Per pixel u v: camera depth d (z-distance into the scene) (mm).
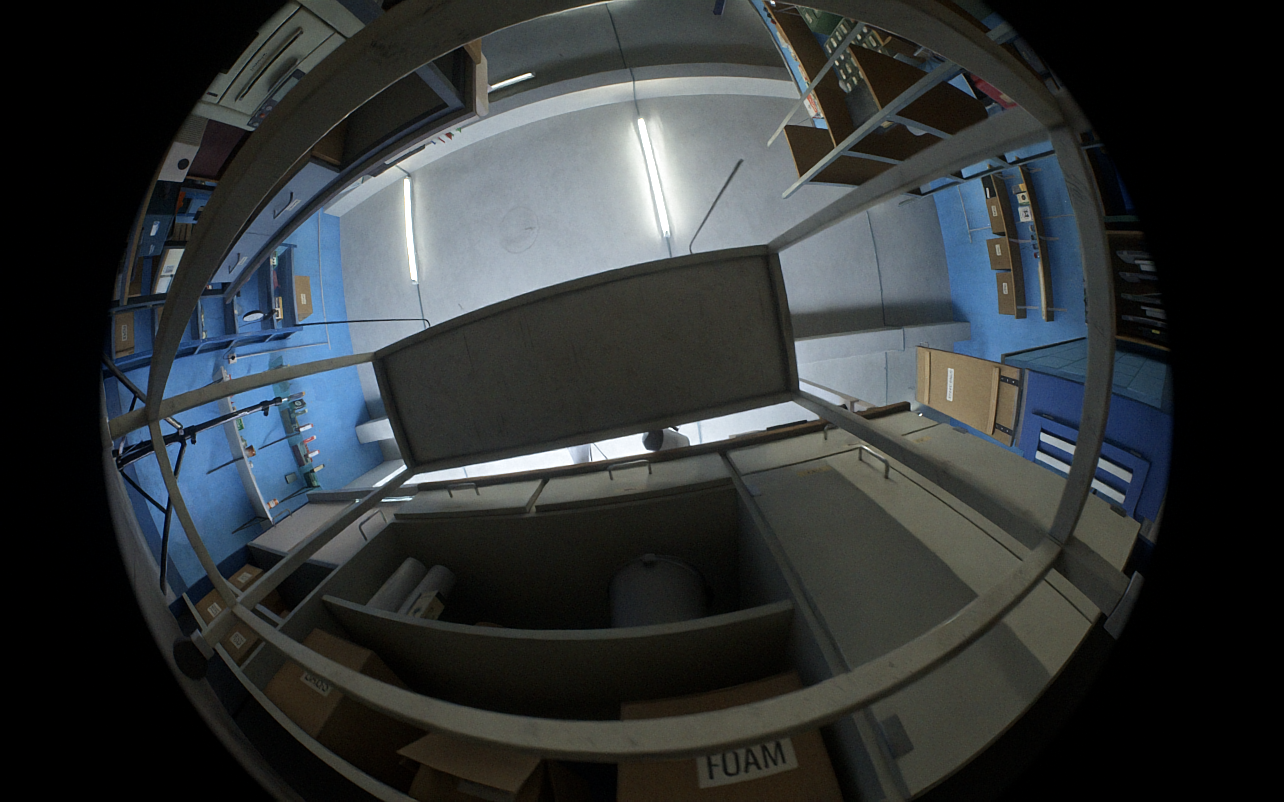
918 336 2306
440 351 724
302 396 1798
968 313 2225
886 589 279
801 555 392
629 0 1613
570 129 2167
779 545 436
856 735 145
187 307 61
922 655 106
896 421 721
